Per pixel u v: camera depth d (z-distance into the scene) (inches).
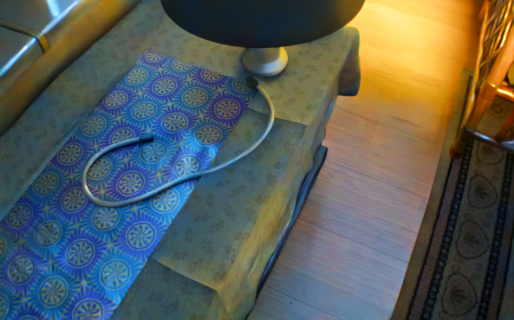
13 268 23.18
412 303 36.45
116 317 21.64
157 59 33.07
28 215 25.29
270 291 38.02
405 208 42.35
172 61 32.86
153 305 22.01
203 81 31.43
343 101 50.96
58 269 23.20
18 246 24.07
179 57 33.15
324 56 32.33
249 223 24.21
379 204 42.76
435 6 61.93
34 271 23.08
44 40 29.22
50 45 30.16
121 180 26.64
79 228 24.72
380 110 49.98
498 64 34.41
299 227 41.65
